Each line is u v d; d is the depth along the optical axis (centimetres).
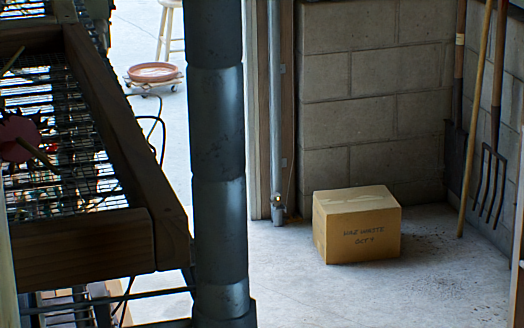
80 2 107.1
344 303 378.2
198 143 44.7
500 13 373.3
